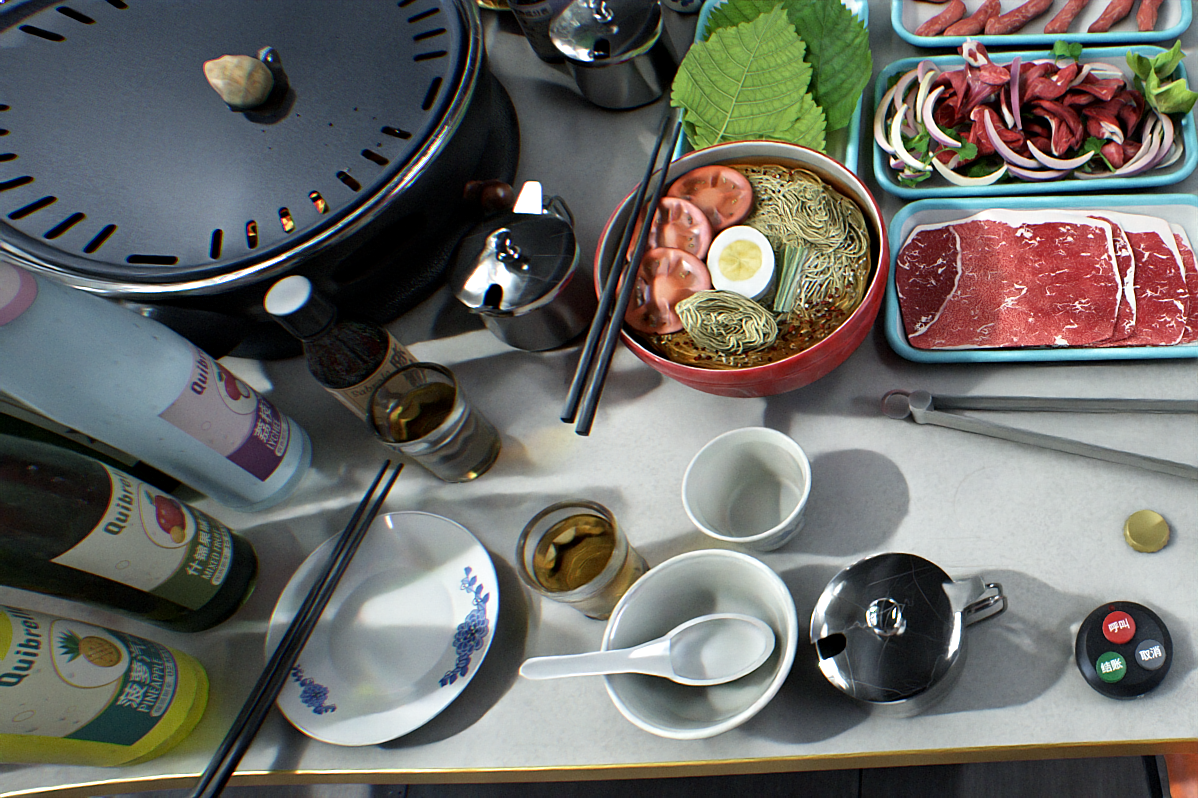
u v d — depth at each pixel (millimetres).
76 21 728
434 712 601
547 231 700
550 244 695
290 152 674
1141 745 612
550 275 685
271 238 646
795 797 1319
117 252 643
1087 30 846
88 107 692
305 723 598
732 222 672
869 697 562
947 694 613
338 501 681
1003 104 760
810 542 665
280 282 592
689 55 798
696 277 653
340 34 723
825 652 599
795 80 794
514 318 688
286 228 717
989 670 627
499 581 656
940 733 611
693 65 794
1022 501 676
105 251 643
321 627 634
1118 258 743
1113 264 738
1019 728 612
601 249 661
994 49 853
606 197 789
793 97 789
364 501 655
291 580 636
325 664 624
